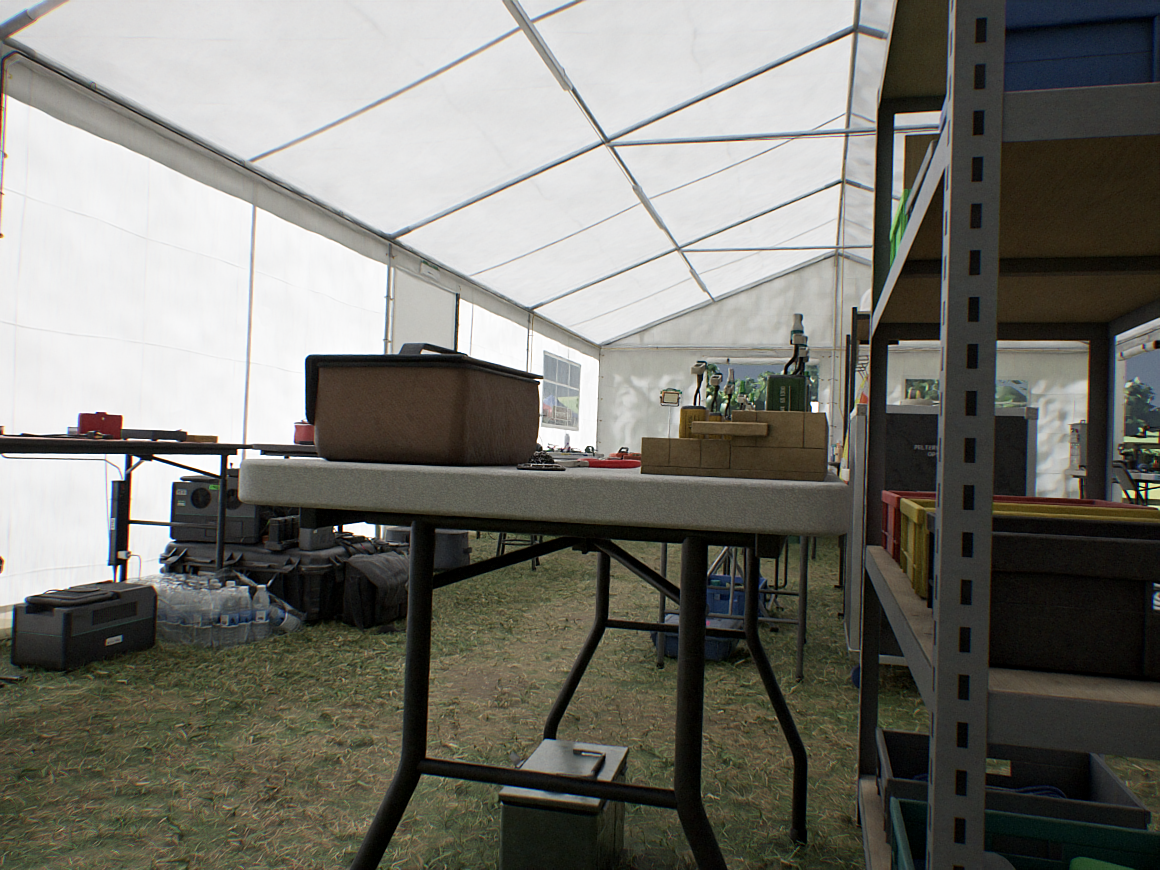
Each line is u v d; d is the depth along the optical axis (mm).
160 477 4003
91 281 3594
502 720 2482
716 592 4014
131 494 3837
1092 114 702
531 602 4407
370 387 919
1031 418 2791
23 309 3294
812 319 11184
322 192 5208
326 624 3657
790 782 2086
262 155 4593
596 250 7924
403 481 844
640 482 785
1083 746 691
